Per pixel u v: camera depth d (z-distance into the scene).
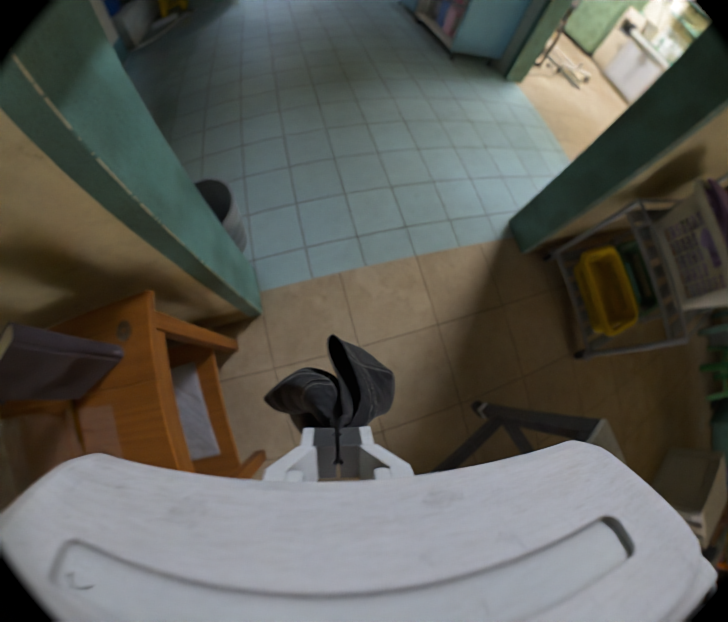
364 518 0.060
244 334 0.923
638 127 0.450
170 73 1.177
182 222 0.399
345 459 0.108
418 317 1.015
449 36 1.392
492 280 1.089
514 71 1.409
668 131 0.369
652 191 0.701
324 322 0.969
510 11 1.021
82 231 0.259
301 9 1.476
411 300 1.025
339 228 1.052
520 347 1.043
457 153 1.223
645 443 1.031
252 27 1.357
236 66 1.225
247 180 1.053
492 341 1.032
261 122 1.132
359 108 1.217
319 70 1.268
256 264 0.982
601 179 0.643
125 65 1.182
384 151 1.166
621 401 1.060
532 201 0.980
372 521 0.059
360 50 1.362
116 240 0.315
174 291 0.558
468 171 1.204
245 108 1.146
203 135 1.083
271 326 0.942
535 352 1.047
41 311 0.358
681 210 0.489
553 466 0.073
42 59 0.065
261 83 1.201
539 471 0.072
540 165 1.304
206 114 1.115
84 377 0.301
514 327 1.058
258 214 1.025
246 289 0.784
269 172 1.073
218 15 1.398
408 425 0.927
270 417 0.875
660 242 0.601
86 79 0.131
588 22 1.747
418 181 1.149
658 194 0.744
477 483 0.071
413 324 1.007
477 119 1.315
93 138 0.165
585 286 1.005
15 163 0.111
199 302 0.674
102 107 0.169
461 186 1.176
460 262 1.087
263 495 0.065
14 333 0.148
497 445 0.946
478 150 1.250
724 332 1.157
